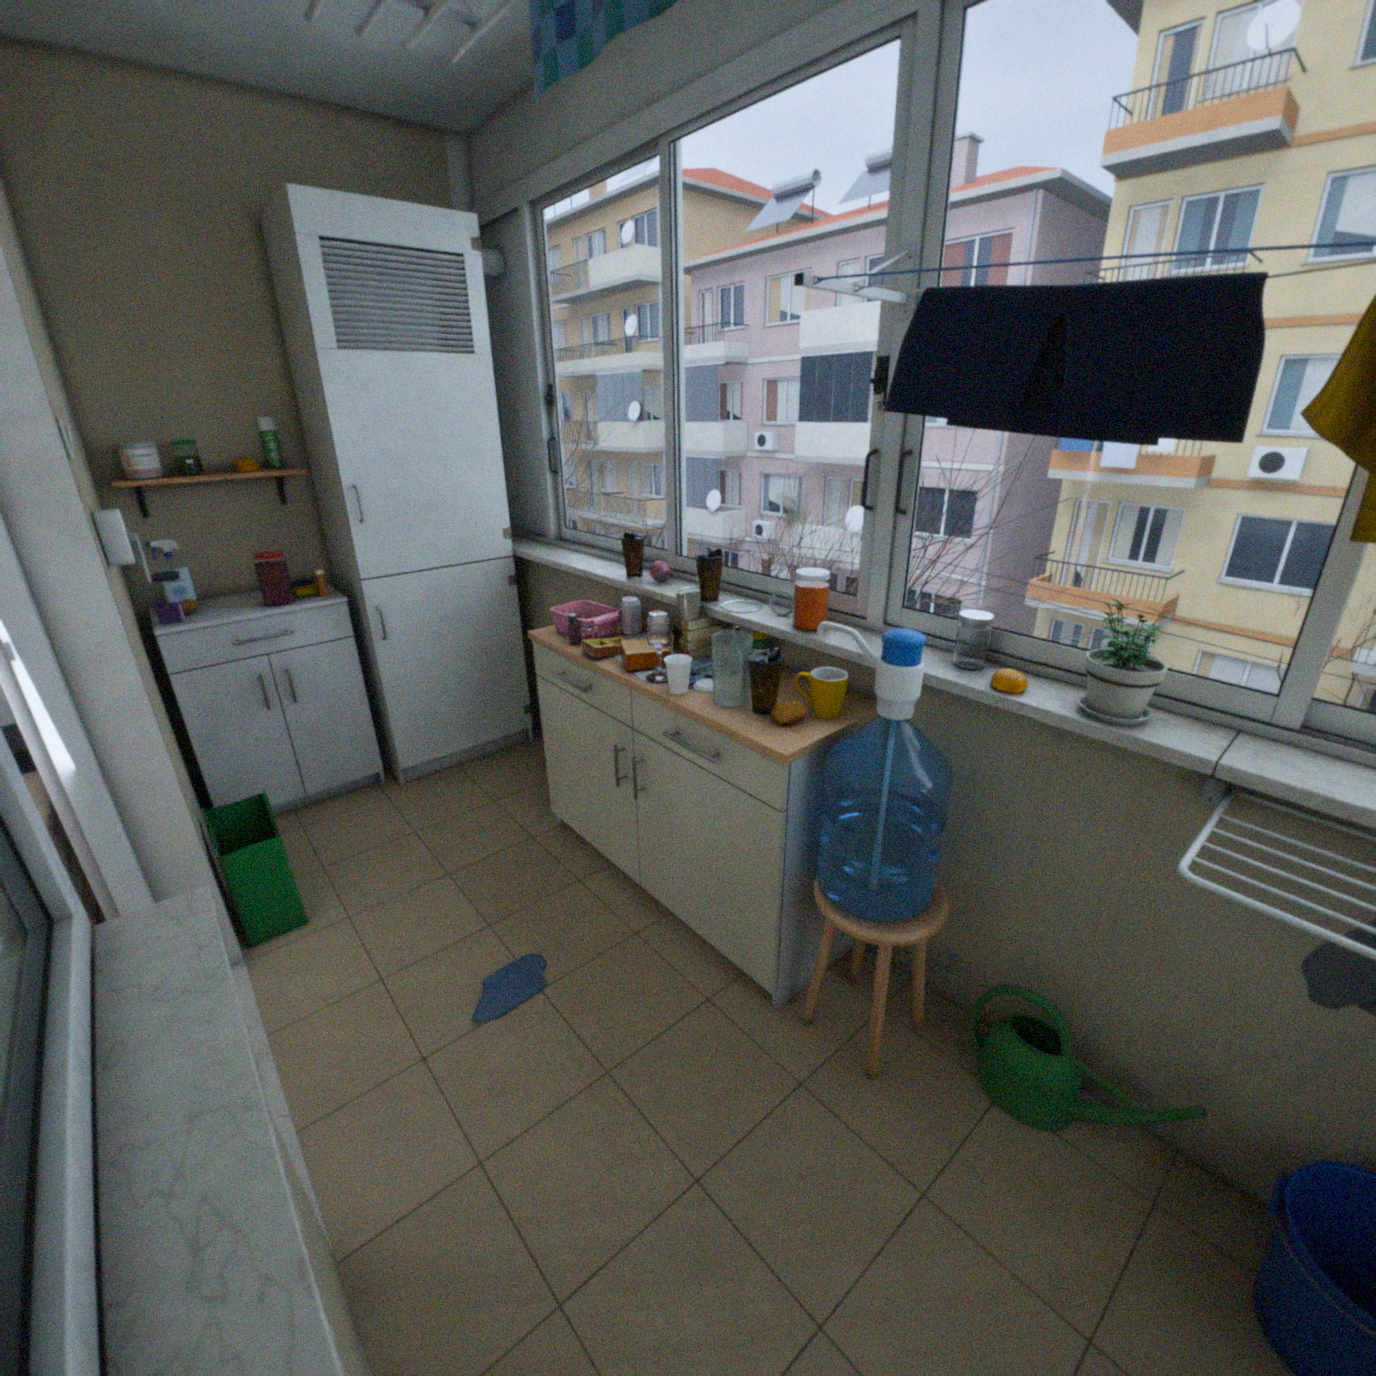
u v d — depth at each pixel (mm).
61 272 2001
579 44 829
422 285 2428
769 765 1474
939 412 1221
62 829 1739
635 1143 1418
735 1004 1761
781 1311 1134
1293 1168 1200
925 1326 1108
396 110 2390
